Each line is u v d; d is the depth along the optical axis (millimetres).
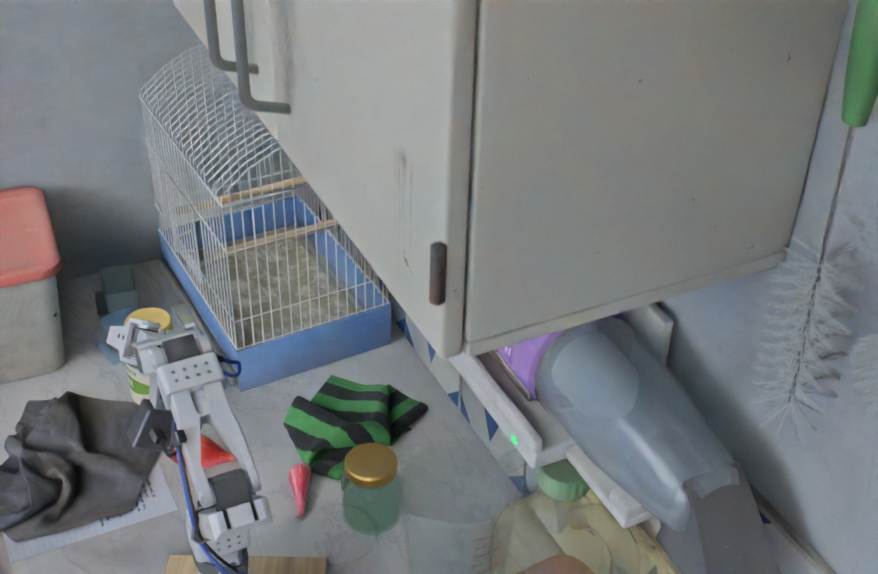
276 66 877
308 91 821
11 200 1484
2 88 1455
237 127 1634
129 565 1228
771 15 677
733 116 709
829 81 734
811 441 840
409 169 685
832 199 758
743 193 752
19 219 1449
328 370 1491
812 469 847
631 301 762
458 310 698
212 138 1626
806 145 754
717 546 819
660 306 978
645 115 676
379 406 1407
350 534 1272
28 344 1428
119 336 1155
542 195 674
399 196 710
